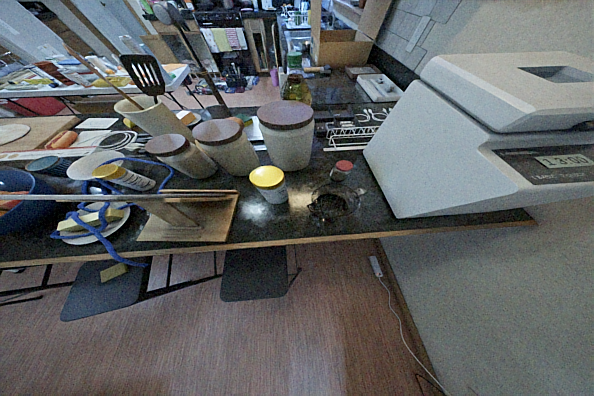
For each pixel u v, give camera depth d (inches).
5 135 20.75
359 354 33.25
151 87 13.26
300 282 40.86
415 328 33.25
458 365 24.62
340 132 20.52
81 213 14.68
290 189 16.88
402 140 12.54
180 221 13.10
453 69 8.35
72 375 31.68
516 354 17.39
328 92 29.81
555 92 6.40
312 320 36.46
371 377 31.38
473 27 17.61
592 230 11.98
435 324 28.16
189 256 44.63
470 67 8.00
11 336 35.07
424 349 31.43
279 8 89.66
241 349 33.74
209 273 42.13
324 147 20.77
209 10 85.20
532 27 13.59
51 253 13.18
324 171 18.34
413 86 10.87
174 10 14.47
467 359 23.05
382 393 30.20
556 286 14.03
